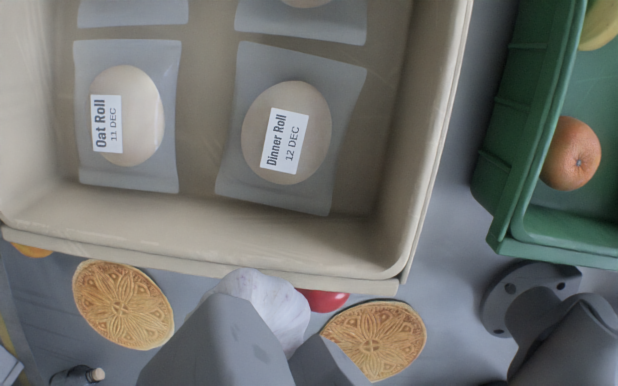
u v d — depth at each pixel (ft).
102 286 1.146
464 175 1.023
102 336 1.252
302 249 0.795
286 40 0.833
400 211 0.756
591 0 0.733
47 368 1.350
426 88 0.666
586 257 0.816
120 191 0.928
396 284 0.782
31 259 1.112
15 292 1.175
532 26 0.736
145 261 0.748
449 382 1.382
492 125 0.900
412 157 0.716
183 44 0.827
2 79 0.620
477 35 0.867
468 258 1.136
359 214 1.005
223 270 0.758
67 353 1.300
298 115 0.743
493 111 0.901
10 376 4.871
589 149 0.794
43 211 0.756
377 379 1.337
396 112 0.870
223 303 0.395
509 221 0.766
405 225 0.721
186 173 0.959
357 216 0.999
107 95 0.710
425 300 1.198
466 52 0.886
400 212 0.755
